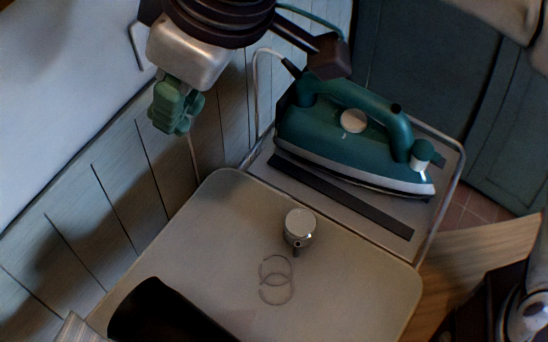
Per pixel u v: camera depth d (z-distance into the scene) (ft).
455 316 1.991
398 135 2.019
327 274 2.058
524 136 3.761
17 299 2.252
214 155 3.320
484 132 4.220
